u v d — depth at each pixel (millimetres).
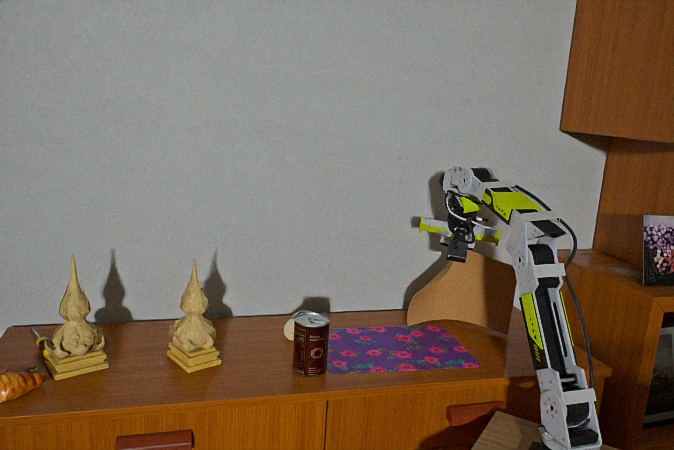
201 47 1399
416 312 1531
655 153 1577
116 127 1389
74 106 1355
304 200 1548
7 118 1325
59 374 1164
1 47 1291
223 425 1146
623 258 1688
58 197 1389
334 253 1603
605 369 1359
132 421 1096
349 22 1477
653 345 1393
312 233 1574
